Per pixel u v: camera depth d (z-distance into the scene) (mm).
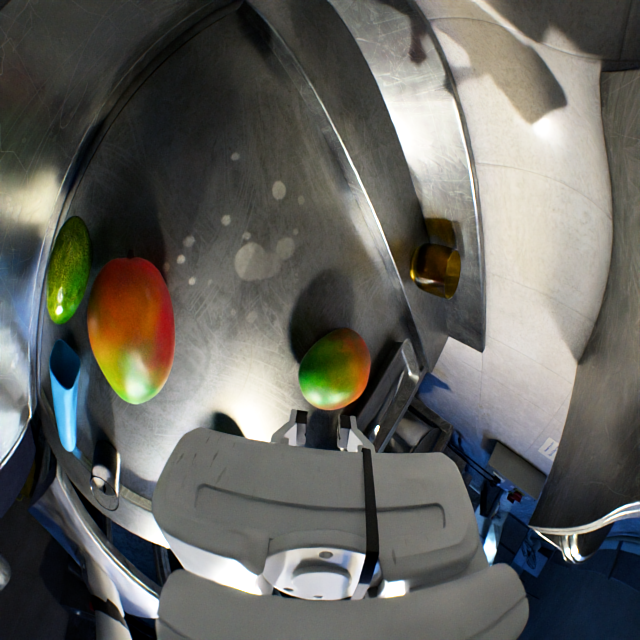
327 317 357
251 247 249
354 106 237
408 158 321
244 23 122
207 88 147
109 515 156
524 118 139
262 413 328
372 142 273
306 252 299
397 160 312
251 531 83
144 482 217
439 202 343
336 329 340
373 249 377
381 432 564
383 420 572
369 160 281
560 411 412
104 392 161
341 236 328
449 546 86
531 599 1296
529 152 168
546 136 125
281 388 338
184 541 64
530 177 193
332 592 87
